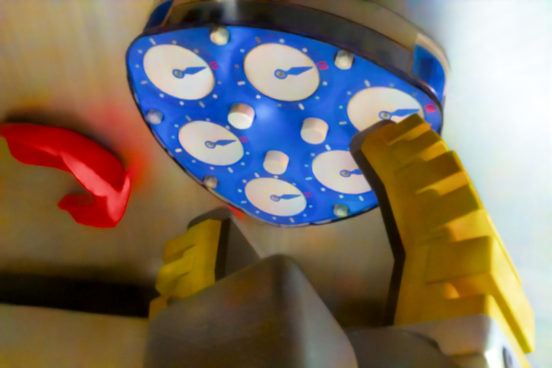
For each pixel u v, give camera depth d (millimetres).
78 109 292
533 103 228
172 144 257
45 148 292
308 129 226
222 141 248
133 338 397
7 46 272
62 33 258
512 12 203
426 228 139
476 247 127
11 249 418
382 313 366
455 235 135
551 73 217
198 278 168
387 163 165
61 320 420
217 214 188
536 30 206
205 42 212
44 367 402
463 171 148
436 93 217
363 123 223
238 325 87
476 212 136
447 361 110
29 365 406
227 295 93
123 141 302
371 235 312
